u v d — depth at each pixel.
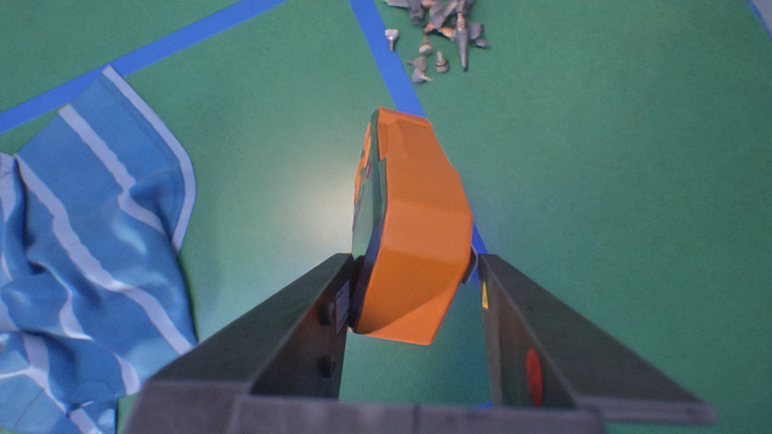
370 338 0.347
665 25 0.348
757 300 0.318
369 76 0.372
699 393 0.316
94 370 0.363
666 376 0.065
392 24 0.375
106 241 0.362
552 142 0.348
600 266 0.333
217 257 0.369
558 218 0.341
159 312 0.360
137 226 0.350
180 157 0.381
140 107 0.391
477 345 0.337
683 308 0.323
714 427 0.312
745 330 0.317
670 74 0.344
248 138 0.378
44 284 0.360
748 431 0.310
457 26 0.345
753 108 0.334
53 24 0.414
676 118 0.339
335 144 0.369
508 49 0.361
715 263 0.324
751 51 0.339
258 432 0.055
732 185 0.329
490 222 0.347
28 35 0.416
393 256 0.122
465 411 0.055
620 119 0.344
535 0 0.363
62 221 0.376
